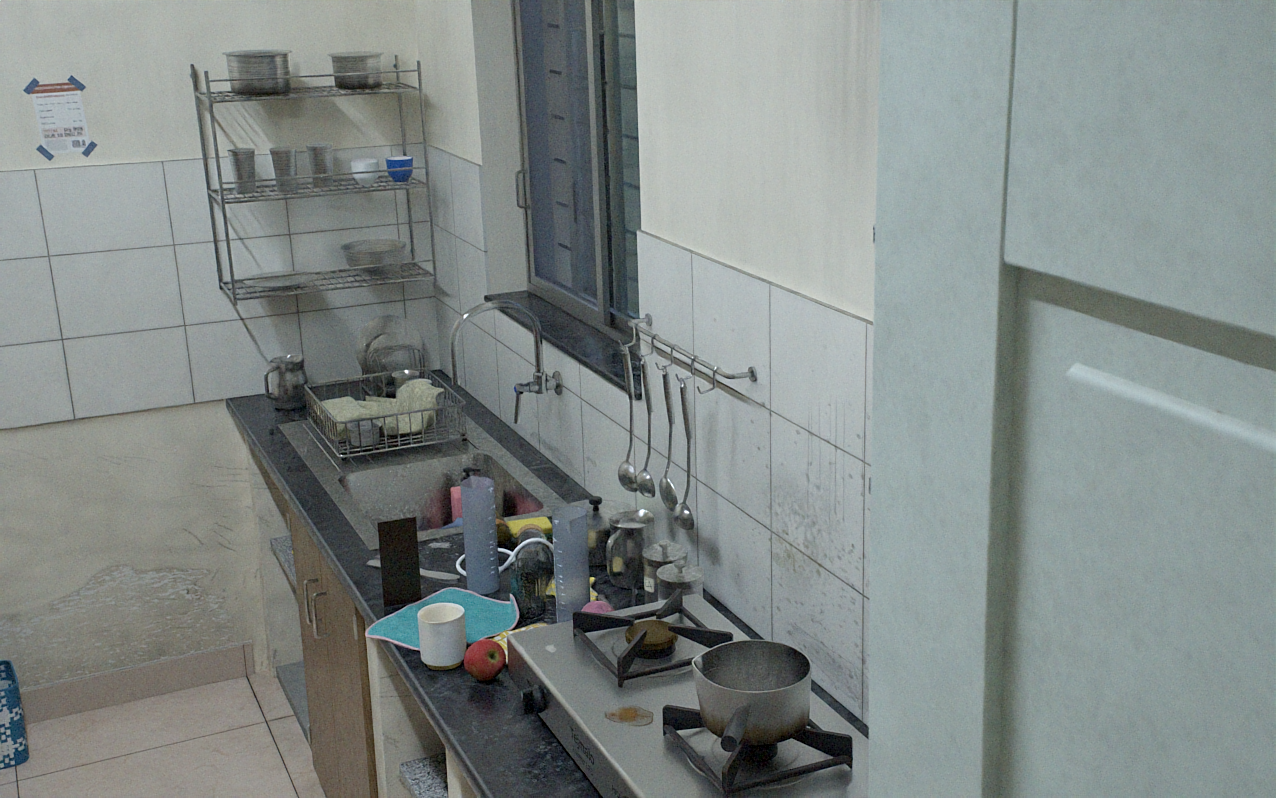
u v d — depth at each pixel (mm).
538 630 2609
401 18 4249
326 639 3532
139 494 4307
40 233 4023
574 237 3753
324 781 3830
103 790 4001
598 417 3387
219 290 4235
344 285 4152
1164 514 594
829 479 2462
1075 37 597
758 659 2252
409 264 4418
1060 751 678
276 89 3975
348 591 3081
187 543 4397
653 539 2994
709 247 2765
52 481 4207
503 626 2855
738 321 2679
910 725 785
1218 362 566
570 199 3738
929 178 697
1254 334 548
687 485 2814
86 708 4400
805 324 2459
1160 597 604
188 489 4356
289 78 4014
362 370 4363
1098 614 639
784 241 2504
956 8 662
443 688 2638
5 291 4028
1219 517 568
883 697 806
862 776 2143
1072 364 639
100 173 4041
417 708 3198
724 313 2725
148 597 4393
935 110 686
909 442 744
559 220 4037
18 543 4217
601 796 2299
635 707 2344
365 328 4303
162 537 4364
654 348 3040
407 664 2728
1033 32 619
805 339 2467
